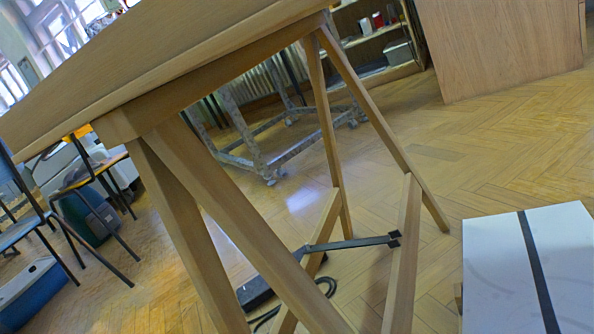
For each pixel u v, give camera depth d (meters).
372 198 1.269
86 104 0.309
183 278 1.351
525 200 0.924
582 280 0.584
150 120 0.329
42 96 0.326
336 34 1.850
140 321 1.211
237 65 0.473
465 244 0.847
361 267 0.977
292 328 0.673
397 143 0.899
